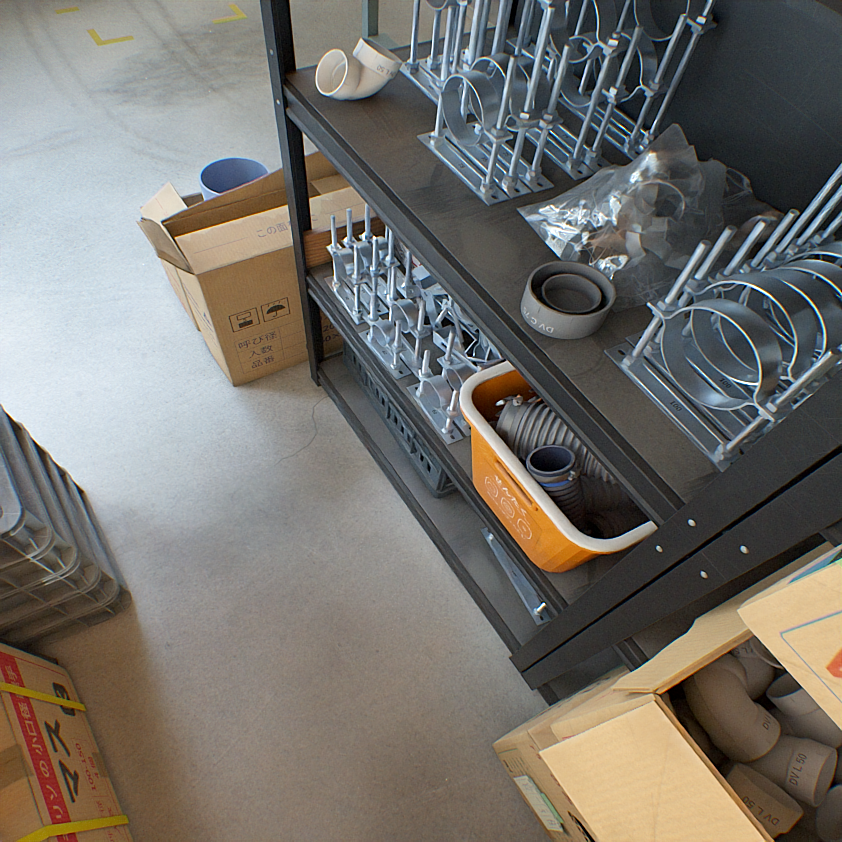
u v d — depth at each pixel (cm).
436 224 88.3
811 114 80.9
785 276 63.0
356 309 136.0
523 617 143.4
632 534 84.6
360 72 96.8
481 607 148.3
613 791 59.9
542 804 111.1
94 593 135.1
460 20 90.9
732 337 72.1
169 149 232.7
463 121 91.4
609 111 90.4
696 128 95.3
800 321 59.8
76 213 212.8
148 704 136.8
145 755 131.8
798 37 78.1
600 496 101.1
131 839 115.4
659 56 94.9
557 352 77.7
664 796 55.8
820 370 56.0
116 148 231.3
